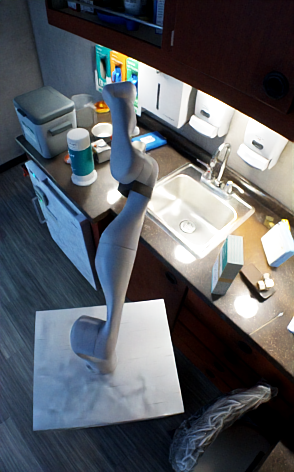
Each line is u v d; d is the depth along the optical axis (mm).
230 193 1221
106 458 1325
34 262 2023
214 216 1305
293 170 1042
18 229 2191
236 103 726
